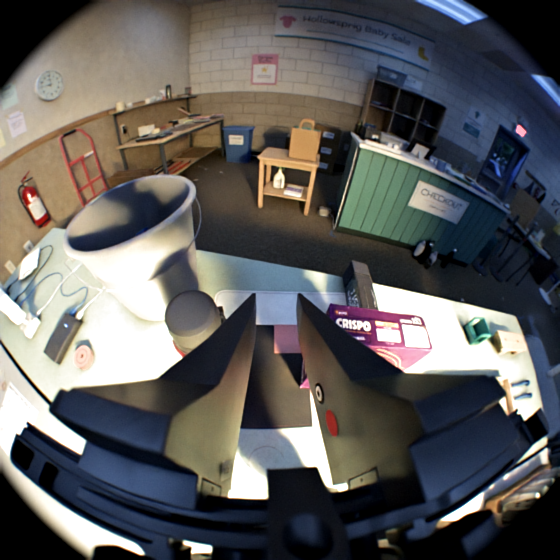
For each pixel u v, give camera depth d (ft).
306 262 5.574
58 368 1.029
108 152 5.315
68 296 1.489
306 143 5.458
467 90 5.102
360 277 1.681
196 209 6.906
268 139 10.328
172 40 4.849
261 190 6.657
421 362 1.441
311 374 0.250
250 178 8.914
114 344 1.303
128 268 0.946
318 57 6.367
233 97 8.552
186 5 3.727
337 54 6.057
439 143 8.036
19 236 2.768
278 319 1.627
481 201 4.305
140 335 1.397
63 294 1.480
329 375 0.193
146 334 1.412
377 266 5.761
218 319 0.737
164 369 1.264
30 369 0.908
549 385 1.320
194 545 0.495
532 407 0.954
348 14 4.147
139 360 1.268
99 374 1.119
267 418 1.140
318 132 5.125
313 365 0.241
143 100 5.691
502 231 10.167
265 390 1.261
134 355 1.284
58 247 1.933
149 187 1.392
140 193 1.396
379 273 5.578
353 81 7.009
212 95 8.479
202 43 5.959
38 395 0.809
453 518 0.512
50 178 3.340
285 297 1.770
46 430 0.667
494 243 6.233
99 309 1.473
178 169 7.850
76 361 1.080
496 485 0.567
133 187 1.331
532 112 3.572
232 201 7.385
